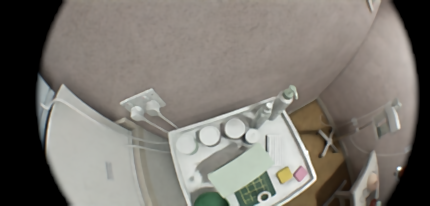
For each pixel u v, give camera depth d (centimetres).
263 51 25.4
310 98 115.5
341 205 37.5
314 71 48.7
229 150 35.5
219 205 24.5
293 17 18.1
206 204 24.6
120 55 12.3
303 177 27.2
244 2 13.8
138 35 11.8
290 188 26.6
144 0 8.0
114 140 18.3
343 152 88.8
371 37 28.2
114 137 18.7
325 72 58.9
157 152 37.4
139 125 31.5
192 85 26.9
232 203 25.3
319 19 19.2
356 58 57.7
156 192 23.1
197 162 33.0
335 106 104.6
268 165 22.2
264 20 17.8
